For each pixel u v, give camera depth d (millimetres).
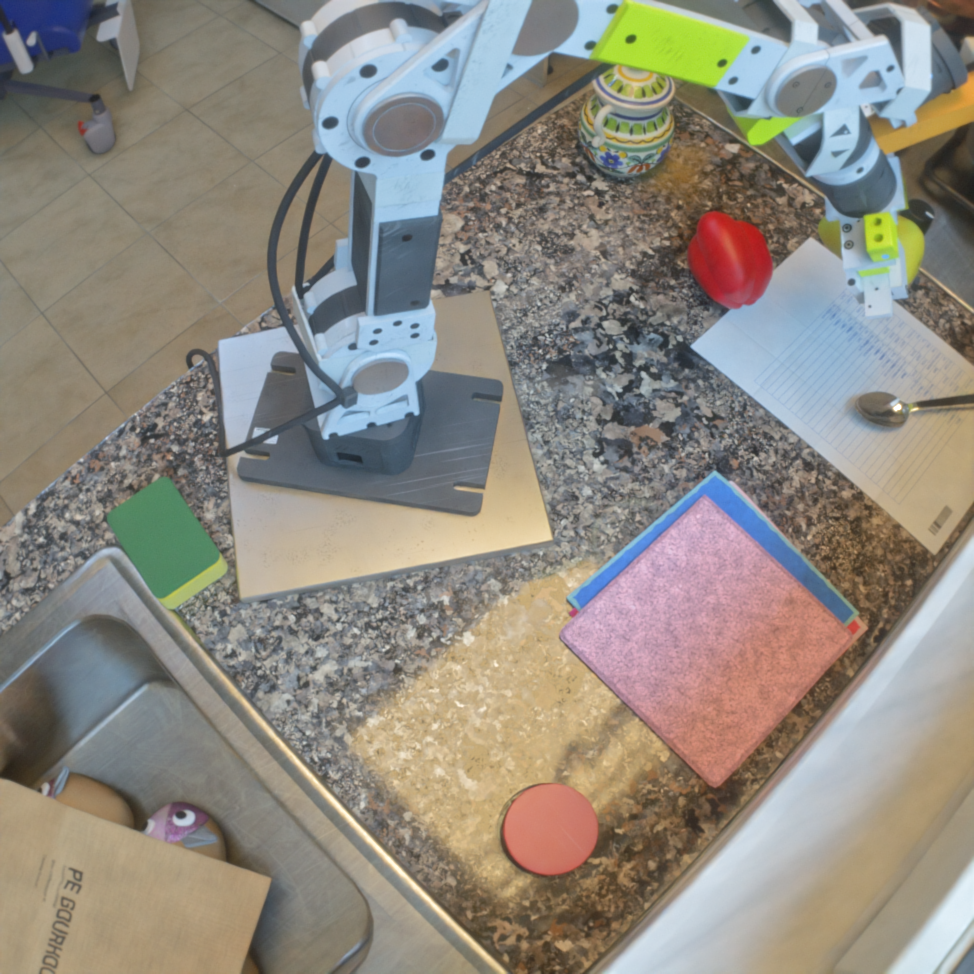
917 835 429
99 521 738
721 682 677
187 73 2278
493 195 886
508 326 819
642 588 707
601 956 609
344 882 777
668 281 843
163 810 770
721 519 732
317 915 763
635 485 754
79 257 1999
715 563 717
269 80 2251
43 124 2213
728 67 432
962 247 867
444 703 679
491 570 723
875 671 468
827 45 441
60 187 2102
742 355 808
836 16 482
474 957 597
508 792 652
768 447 770
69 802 743
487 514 730
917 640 474
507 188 890
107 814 752
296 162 2113
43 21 1797
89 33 2390
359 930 758
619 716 675
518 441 757
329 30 393
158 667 818
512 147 916
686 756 657
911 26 458
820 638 690
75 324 1916
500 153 912
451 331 802
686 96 949
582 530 738
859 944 366
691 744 659
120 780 809
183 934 689
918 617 480
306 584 704
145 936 687
